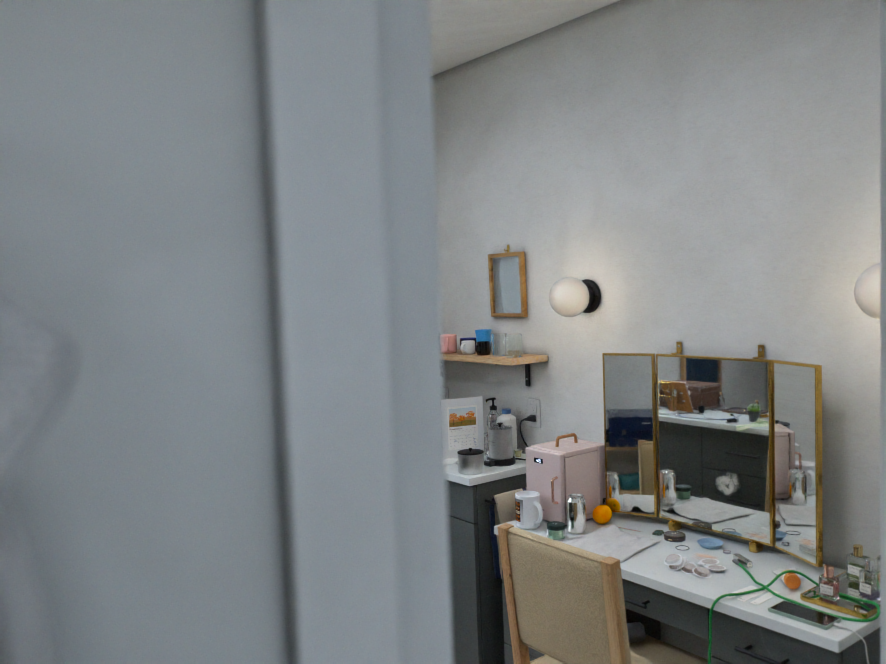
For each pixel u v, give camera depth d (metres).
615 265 2.858
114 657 0.396
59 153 0.374
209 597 0.425
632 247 2.791
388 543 0.478
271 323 0.443
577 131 2.961
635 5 2.711
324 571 0.452
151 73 0.399
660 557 2.406
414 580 0.557
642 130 2.723
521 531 2.212
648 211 2.725
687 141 2.582
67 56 0.375
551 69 3.047
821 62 2.216
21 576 0.283
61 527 0.379
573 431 3.081
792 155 2.301
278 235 0.430
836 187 2.206
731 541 2.530
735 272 2.474
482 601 2.975
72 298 0.380
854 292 2.041
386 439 0.475
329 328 0.449
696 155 2.558
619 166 2.813
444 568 0.574
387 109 0.533
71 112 0.377
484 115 3.378
